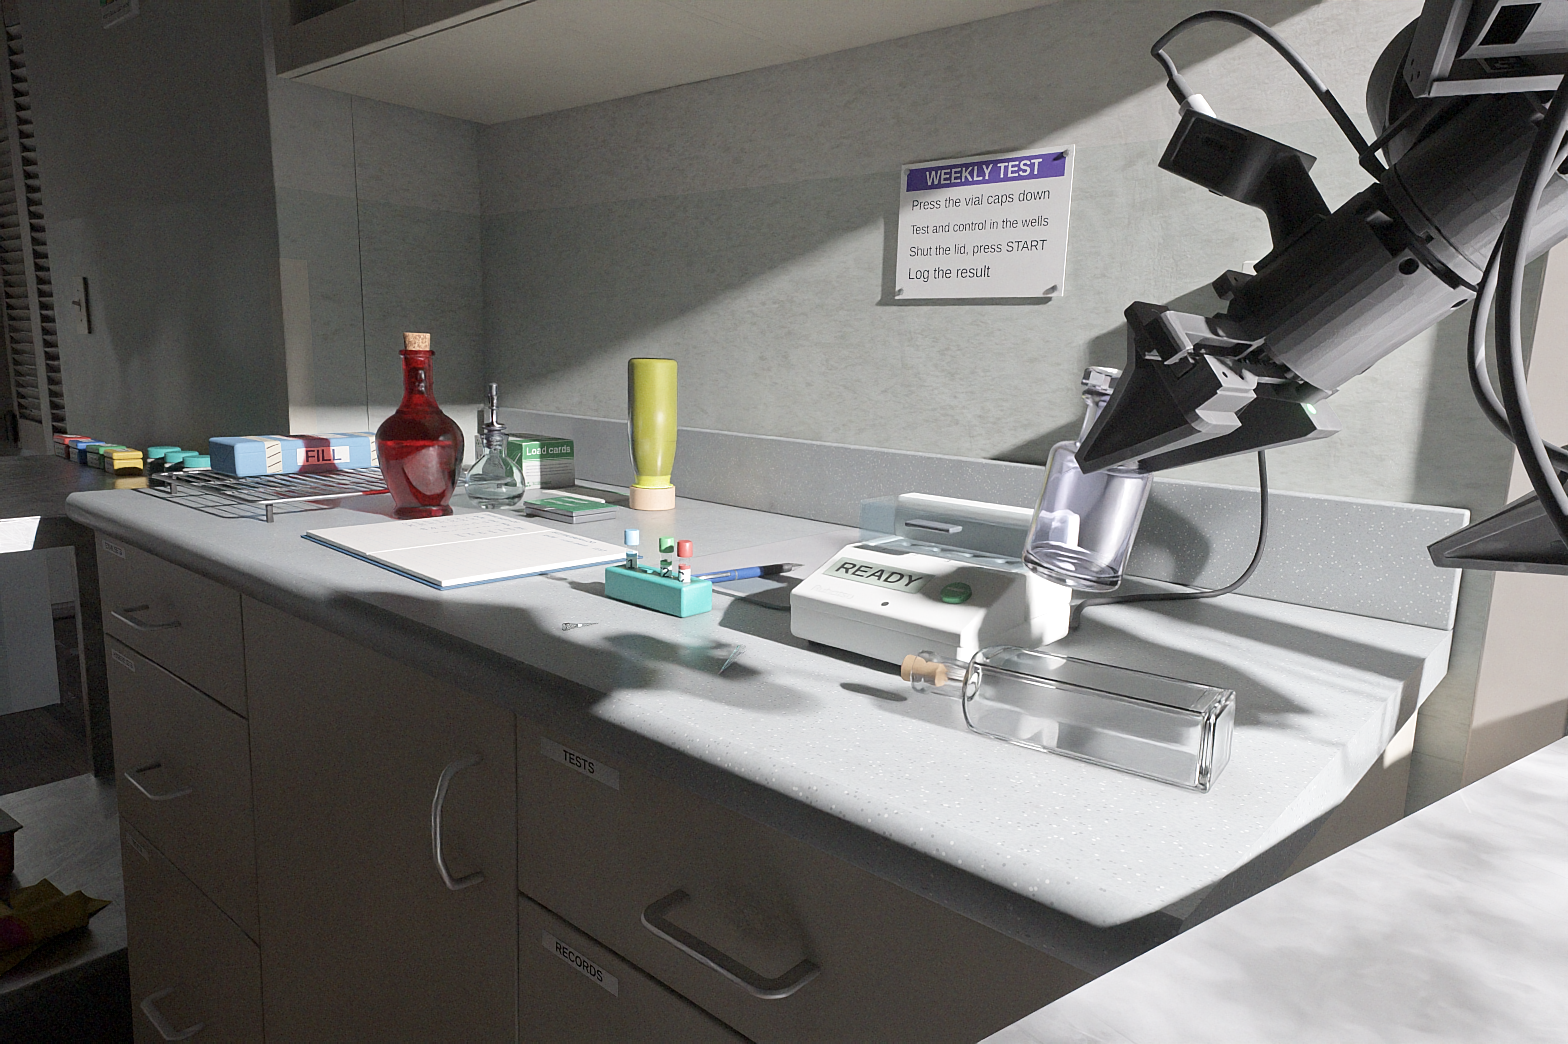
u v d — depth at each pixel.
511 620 0.778
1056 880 0.422
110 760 2.101
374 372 1.609
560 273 1.584
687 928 0.614
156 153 1.739
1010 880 0.432
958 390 1.131
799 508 1.281
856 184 1.192
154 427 1.907
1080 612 0.838
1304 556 0.896
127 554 1.243
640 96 1.419
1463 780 0.843
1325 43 0.862
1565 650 0.789
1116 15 0.972
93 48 1.869
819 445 1.248
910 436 1.181
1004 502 1.086
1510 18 0.319
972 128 1.085
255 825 1.065
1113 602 0.883
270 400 1.560
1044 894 0.422
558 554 0.987
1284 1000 0.283
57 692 3.020
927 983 0.495
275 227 1.478
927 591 0.689
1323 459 0.895
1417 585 0.842
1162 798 0.499
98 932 1.561
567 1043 0.715
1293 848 0.516
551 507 1.210
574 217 1.545
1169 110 0.949
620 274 1.490
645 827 0.630
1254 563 0.907
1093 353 1.022
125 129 1.818
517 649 0.705
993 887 0.436
